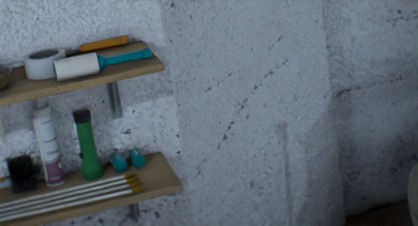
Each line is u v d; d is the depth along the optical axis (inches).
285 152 129.23
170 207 104.48
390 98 146.92
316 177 139.18
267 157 124.11
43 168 98.07
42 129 96.44
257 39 122.56
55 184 97.85
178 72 103.07
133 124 101.71
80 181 98.13
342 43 143.12
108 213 103.03
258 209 121.44
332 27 142.59
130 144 102.15
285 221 130.03
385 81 146.34
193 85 106.45
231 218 113.97
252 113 119.75
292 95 132.04
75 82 89.16
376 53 144.85
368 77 145.37
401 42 145.57
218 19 112.22
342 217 146.34
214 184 109.95
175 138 103.12
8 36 96.67
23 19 96.63
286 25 131.34
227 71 114.42
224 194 112.33
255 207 120.71
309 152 137.31
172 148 103.31
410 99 147.89
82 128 97.13
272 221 125.43
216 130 111.56
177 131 102.96
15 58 97.42
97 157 98.55
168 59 101.31
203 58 108.01
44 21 97.25
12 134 99.12
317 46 138.63
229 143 113.91
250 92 120.69
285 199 130.41
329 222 142.79
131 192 93.20
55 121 99.86
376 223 145.93
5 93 89.18
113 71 90.68
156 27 100.21
